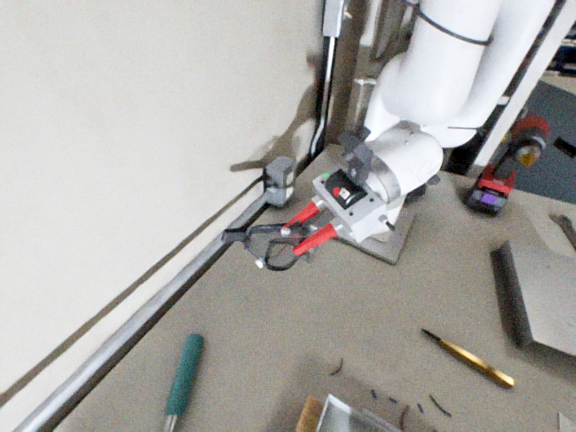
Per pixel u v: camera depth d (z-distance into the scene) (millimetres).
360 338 402
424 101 290
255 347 388
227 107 463
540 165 1155
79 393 382
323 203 384
